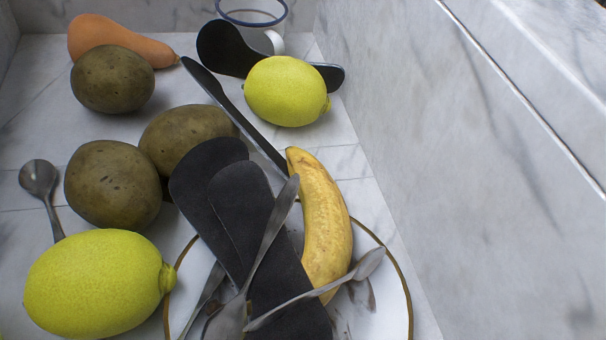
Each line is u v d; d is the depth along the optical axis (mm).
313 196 330
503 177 248
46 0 484
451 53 288
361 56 440
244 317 283
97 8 507
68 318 244
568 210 205
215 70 461
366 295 326
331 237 305
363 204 405
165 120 351
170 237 350
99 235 269
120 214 300
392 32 369
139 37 465
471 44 266
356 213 396
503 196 250
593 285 194
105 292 248
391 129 387
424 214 342
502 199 251
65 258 252
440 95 305
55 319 245
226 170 336
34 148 391
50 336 284
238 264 314
